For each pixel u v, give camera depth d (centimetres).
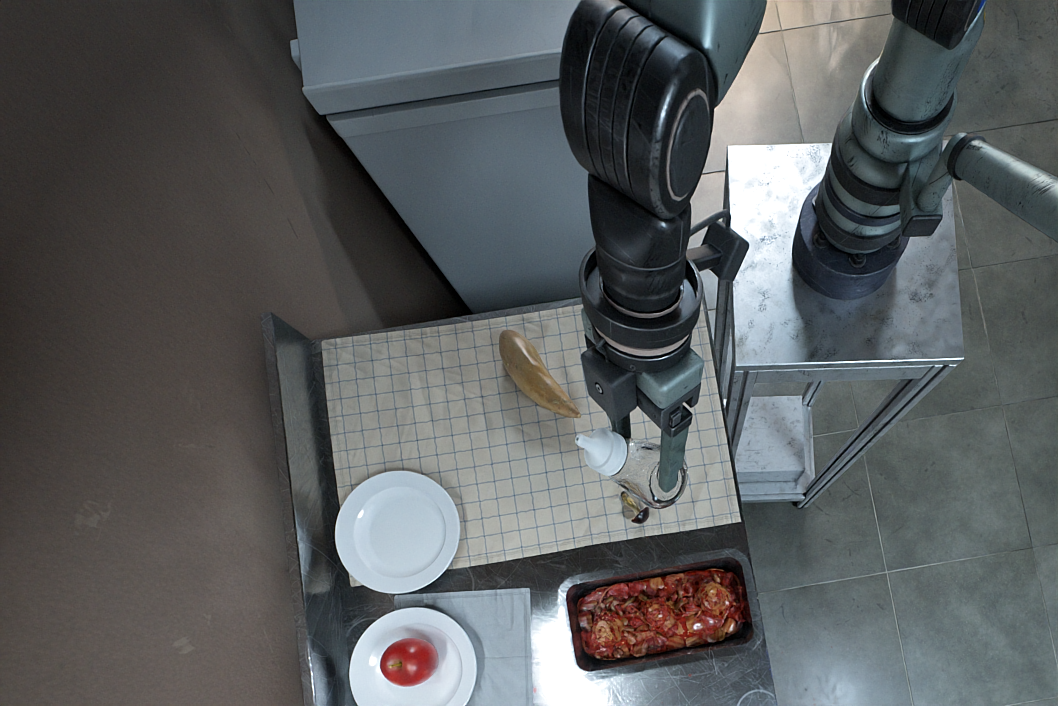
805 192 63.0
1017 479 151.8
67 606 36.8
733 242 23.6
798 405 127.1
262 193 63.6
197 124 55.4
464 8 68.3
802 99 160.0
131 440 43.1
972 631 148.3
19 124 38.8
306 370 62.1
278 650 54.5
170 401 47.1
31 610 34.7
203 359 51.3
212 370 52.1
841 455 104.9
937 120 43.3
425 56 67.8
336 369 63.4
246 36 65.5
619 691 60.8
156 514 44.1
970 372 153.9
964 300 155.5
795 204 62.9
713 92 14.5
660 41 12.9
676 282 19.8
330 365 63.5
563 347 63.8
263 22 69.3
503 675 60.8
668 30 13.5
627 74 13.0
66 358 39.3
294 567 55.7
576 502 62.4
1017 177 31.6
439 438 62.9
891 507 150.8
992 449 152.2
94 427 40.4
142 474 43.5
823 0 162.4
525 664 60.9
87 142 43.6
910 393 71.2
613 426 35.7
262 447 56.9
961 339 61.8
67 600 36.8
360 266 83.3
